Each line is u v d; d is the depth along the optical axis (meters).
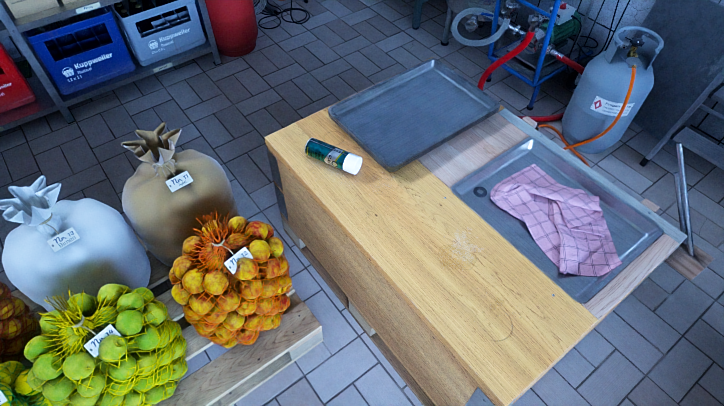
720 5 2.081
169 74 2.766
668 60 2.315
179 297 1.323
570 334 1.187
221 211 1.637
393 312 1.403
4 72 2.323
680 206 1.397
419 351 1.382
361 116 1.663
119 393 1.236
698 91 2.259
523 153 1.623
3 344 1.449
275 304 1.500
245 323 1.451
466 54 2.910
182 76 2.755
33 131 2.460
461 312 1.223
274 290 1.422
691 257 1.413
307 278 1.931
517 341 1.175
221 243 1.303
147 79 2.736
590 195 1.512
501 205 1.466
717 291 1.905
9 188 1.323
